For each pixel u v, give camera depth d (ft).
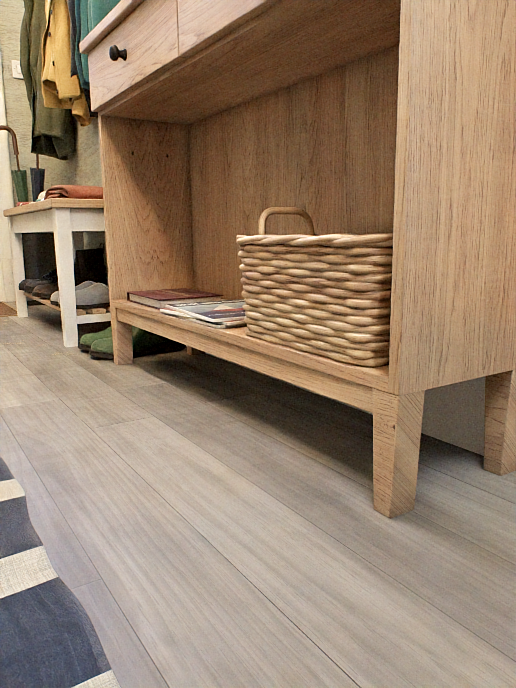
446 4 1.997
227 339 3.279
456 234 2.211
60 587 1.848
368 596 1.808
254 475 2.723
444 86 2.053
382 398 2.251
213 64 3.318
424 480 2.648
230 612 1.739
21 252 7.970
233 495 2.517
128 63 3.917
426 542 2.119
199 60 3.239
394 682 1.462
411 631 1.648
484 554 2.036
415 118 2.000
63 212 5.663
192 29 3.100
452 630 1.650
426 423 3.233
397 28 2.764
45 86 7.454
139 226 5.026
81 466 2.851
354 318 2.360
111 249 4.922
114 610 1.754
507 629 1.652
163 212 5.127
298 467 2.810
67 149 8.463
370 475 2.708
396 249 2.101
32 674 1.476
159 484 2.636
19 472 2.787
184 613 1.737
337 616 1.716
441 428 3.145
